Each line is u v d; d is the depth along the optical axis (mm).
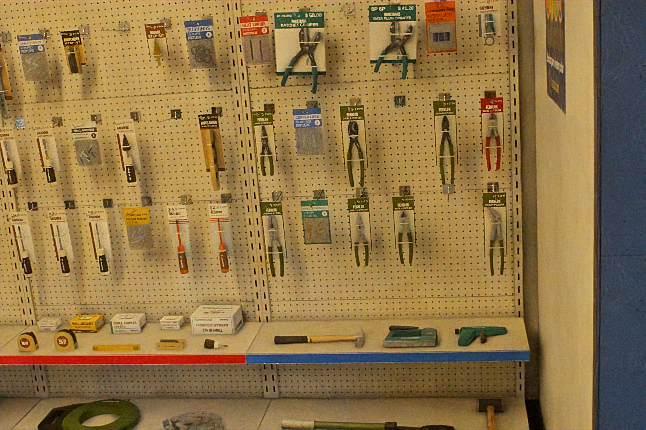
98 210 3205
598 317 1753
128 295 3416
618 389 1782
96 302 3445
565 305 2350
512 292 3177
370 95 3067
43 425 3269
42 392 3583
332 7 3007
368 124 3095
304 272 3279
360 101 3075
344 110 2971
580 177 1965
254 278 3305
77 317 3413
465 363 3277
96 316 3409
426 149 3087
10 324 3533
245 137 3166
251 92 3129
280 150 3169
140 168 3154
